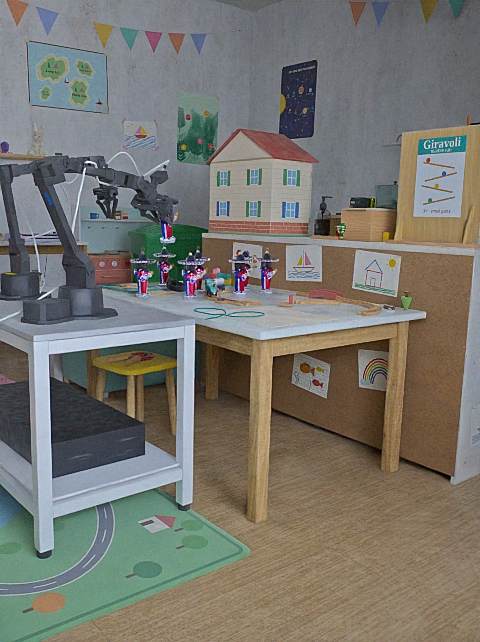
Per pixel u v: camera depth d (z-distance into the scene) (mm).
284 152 2778
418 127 4259
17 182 4422
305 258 2563
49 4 4377
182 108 5174
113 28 4698
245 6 5340
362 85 4602
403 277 2191
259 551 1653
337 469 2213
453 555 1656
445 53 4052
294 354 2663
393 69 4377
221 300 2179
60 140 4571
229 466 2215
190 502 1866
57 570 1531
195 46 5166
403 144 2244
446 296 2063
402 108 4346
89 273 1748
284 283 2676
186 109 5199
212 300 2238
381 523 1824
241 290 2409
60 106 4533
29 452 1798
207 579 1518
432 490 2058
